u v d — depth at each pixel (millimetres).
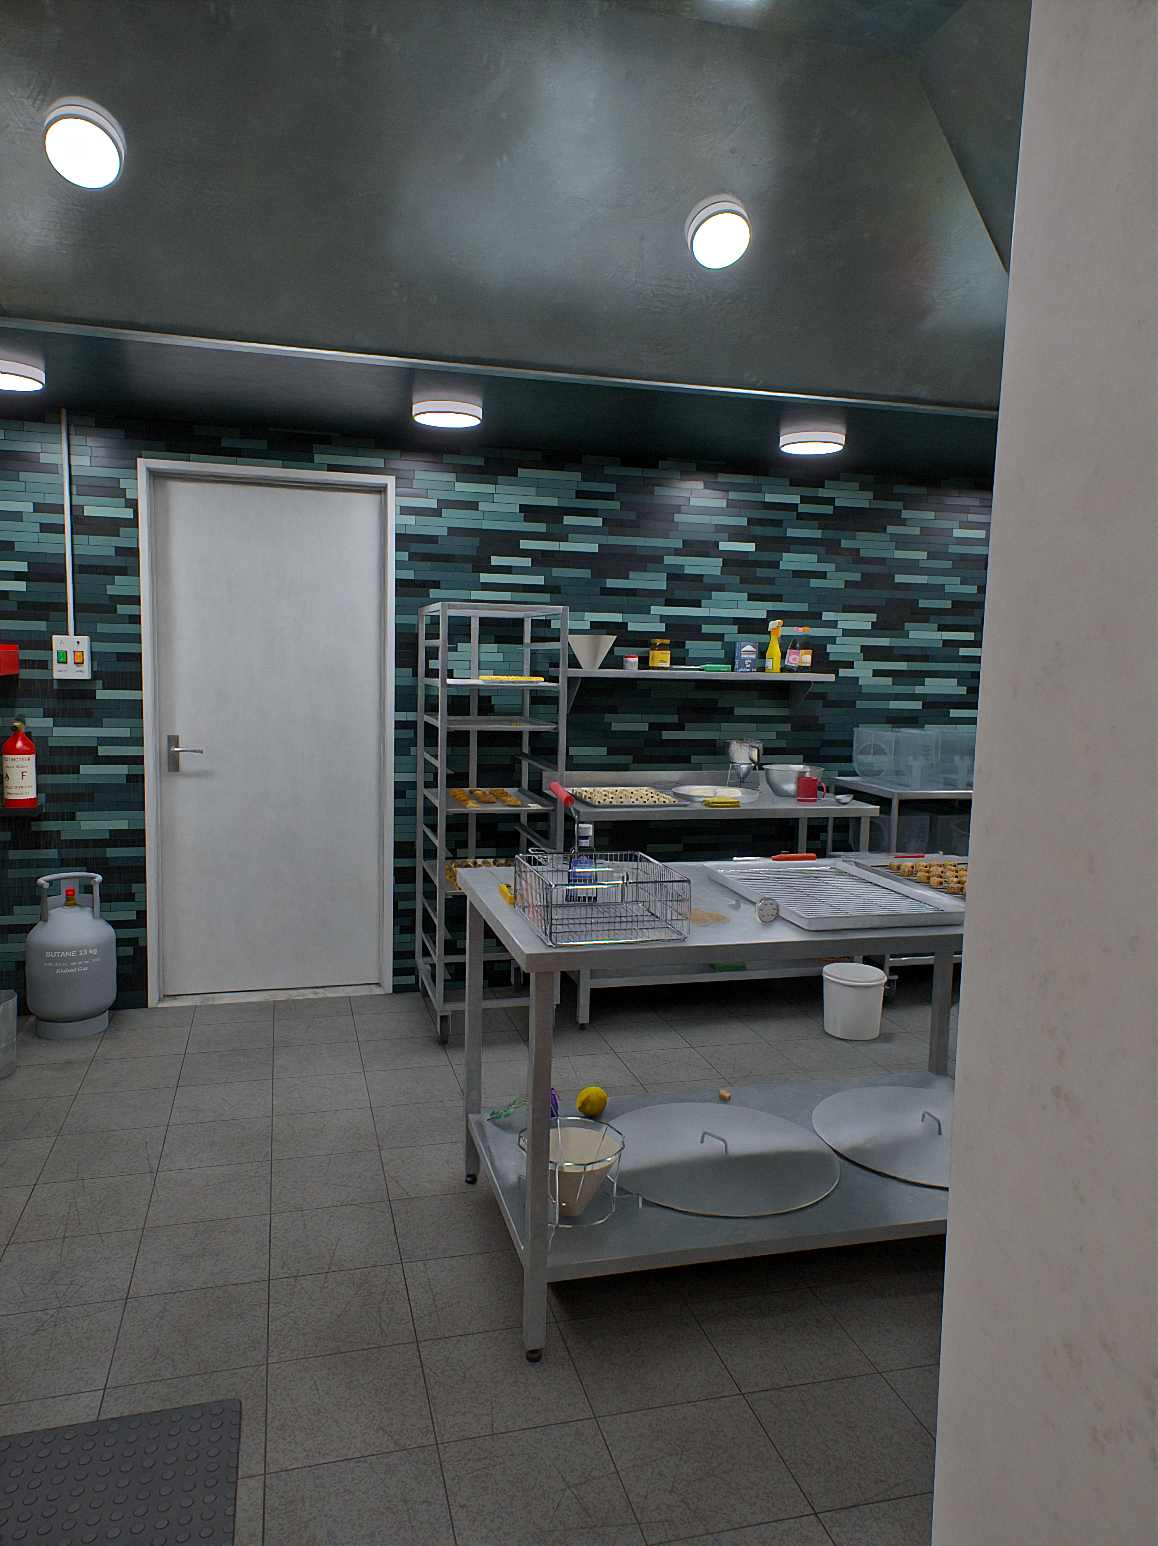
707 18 2561
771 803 4393
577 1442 2018
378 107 2622
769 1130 2849
